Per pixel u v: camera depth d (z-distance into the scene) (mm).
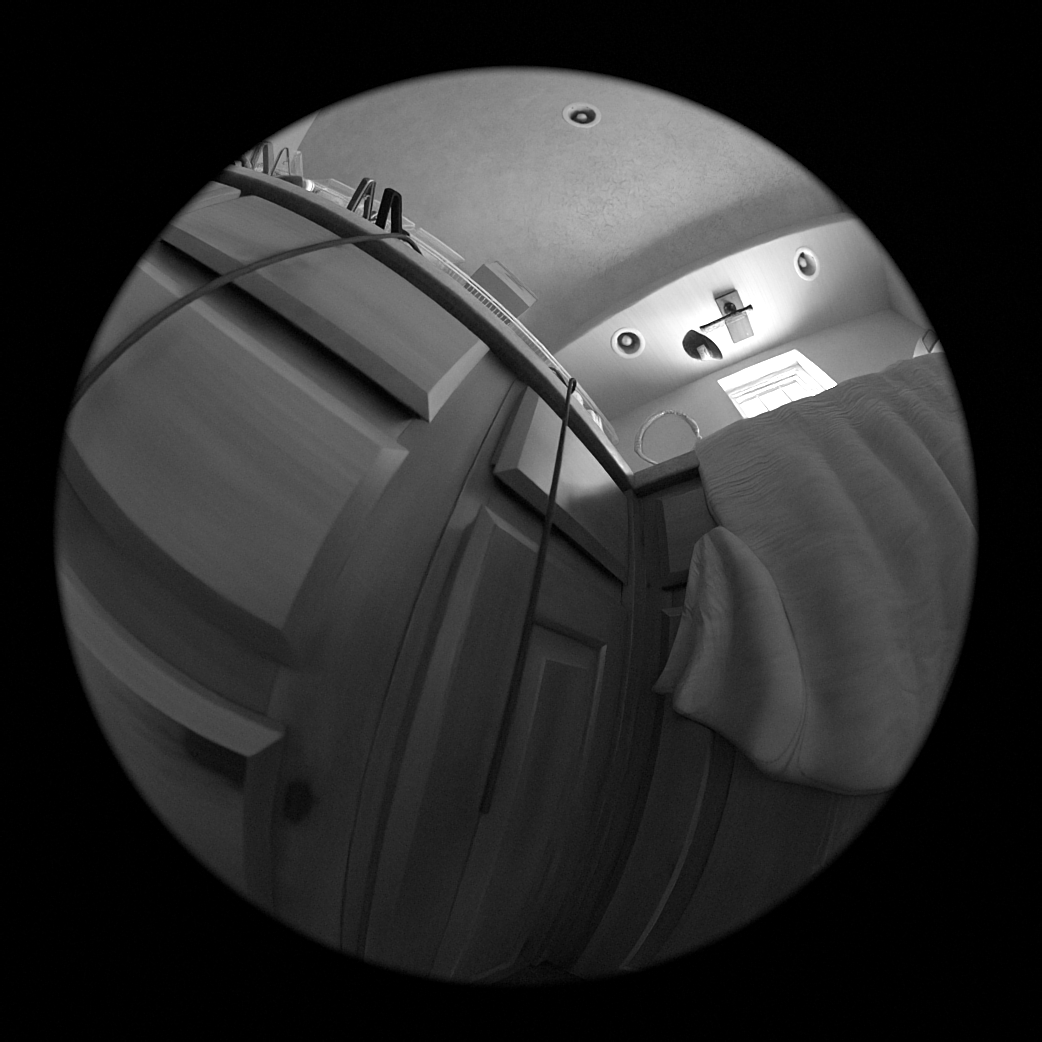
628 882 88
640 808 153
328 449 108
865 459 115
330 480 106
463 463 196
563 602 204
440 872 64
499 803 115
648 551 352
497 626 154
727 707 154
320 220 110
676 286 828
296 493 93
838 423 151
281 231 73
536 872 97
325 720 87
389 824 71
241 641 71
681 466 347
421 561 153
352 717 97
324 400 111
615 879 99
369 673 112
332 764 78
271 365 87
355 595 120
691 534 294
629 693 251
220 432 67
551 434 261
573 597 215
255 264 58
